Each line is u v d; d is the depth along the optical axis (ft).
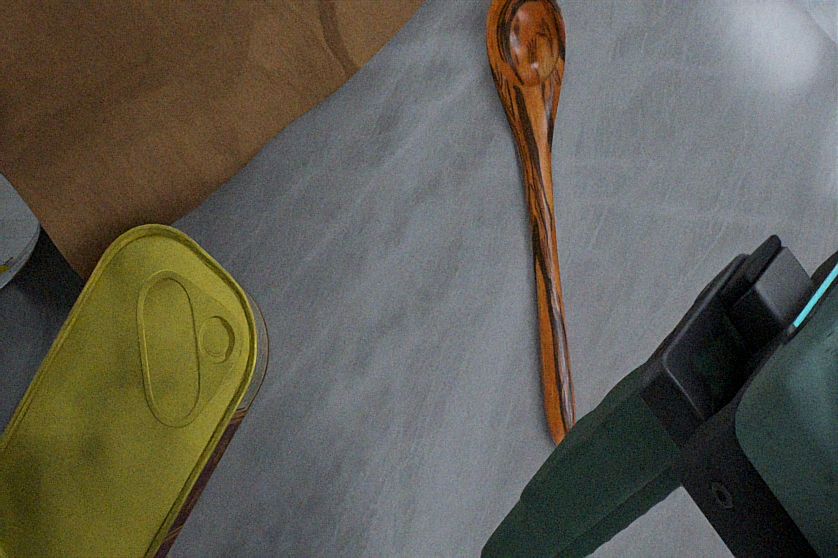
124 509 2.162
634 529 2.424
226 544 2.424
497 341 2.430
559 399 2.399
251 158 2.257
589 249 2.433
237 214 2.434
